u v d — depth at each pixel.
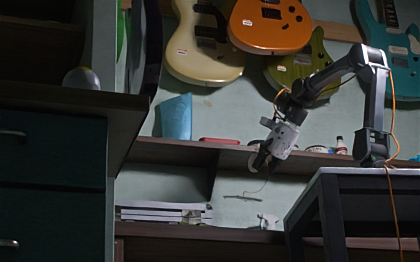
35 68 2.017
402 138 3.030
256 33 2.641
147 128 2.697
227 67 2.759
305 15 2.751
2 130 1.206
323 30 2.990
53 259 1.172
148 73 1.879
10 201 1.194
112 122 1.359
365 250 2.140
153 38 1.885
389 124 3.043
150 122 2.712
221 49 2.790
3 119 1.255
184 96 2.679
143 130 2.688
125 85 2.116
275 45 2.641
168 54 2.707
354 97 3.052
